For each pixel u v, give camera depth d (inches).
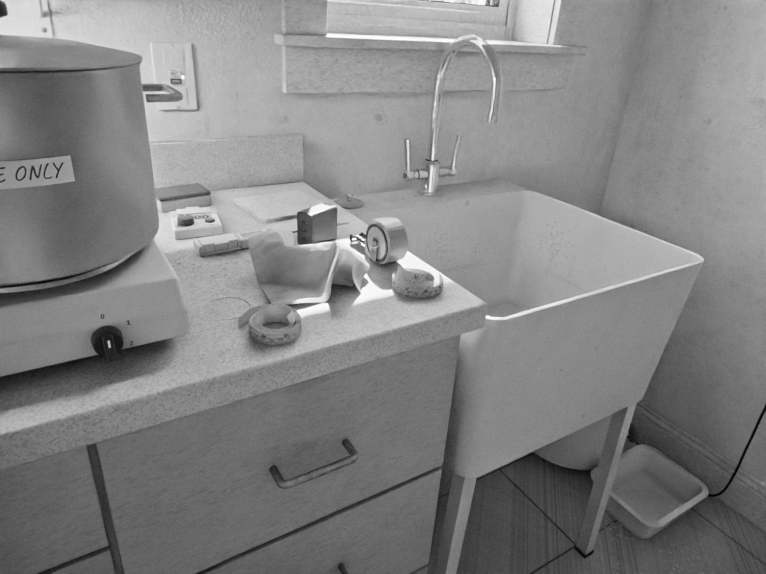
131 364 21.86
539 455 66.65
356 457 27.30
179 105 39.65
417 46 46.11
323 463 28.19
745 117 55.20
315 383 25.70
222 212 38.27
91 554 23.05
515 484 64.44
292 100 44.12
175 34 37.90
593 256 49.93
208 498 25.06
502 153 58.55
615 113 65.64
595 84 61.83
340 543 31.65
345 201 47.40
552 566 54.99
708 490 65.25
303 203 40.00
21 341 19.76
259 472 26.09
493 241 55.46
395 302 27.93
